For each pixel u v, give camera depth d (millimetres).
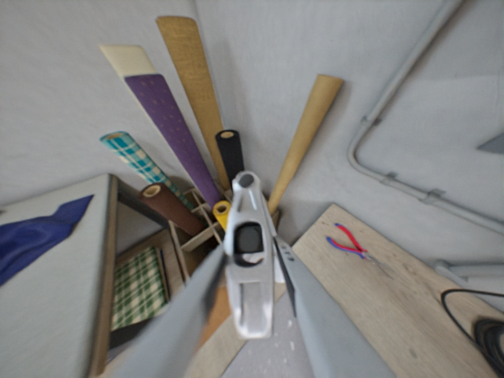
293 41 287
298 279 54
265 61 367
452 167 204
